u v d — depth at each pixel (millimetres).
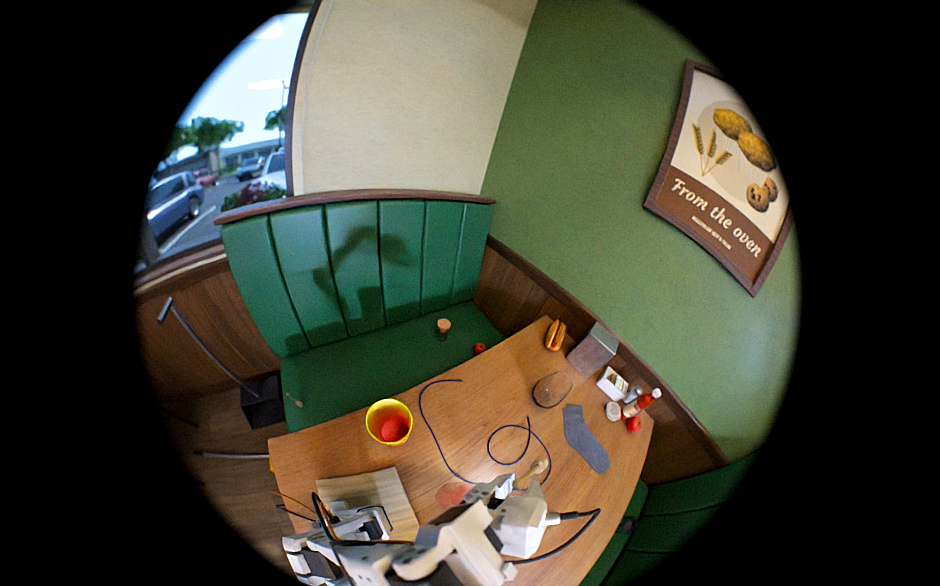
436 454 312
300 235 444
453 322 1010
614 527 151
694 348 329
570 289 708
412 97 473
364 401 573
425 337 887
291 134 349
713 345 270
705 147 171
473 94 569
